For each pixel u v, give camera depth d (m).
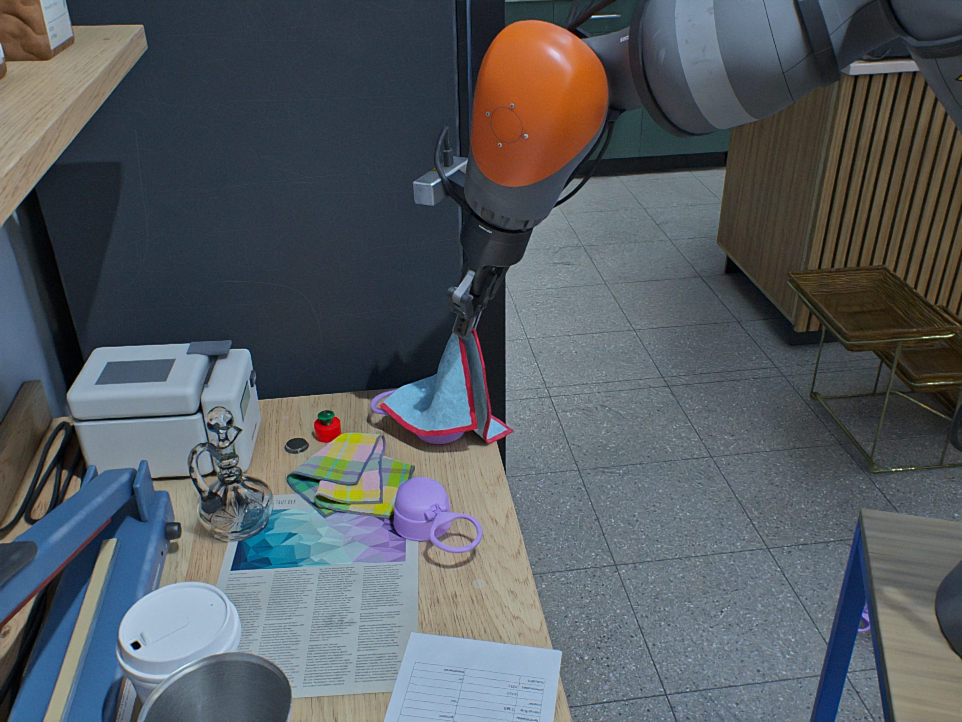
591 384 3.049
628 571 2.282
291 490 1.096
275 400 1.270
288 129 1.170
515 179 0.906
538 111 0.847
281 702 0.652
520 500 2.526
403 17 1.124
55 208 1.177
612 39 0.921
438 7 1.124
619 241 4.102
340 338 1.329
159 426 1.072
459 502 1.073
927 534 1.175
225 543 1.016
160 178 1.177
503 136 0.877
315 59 1.133
